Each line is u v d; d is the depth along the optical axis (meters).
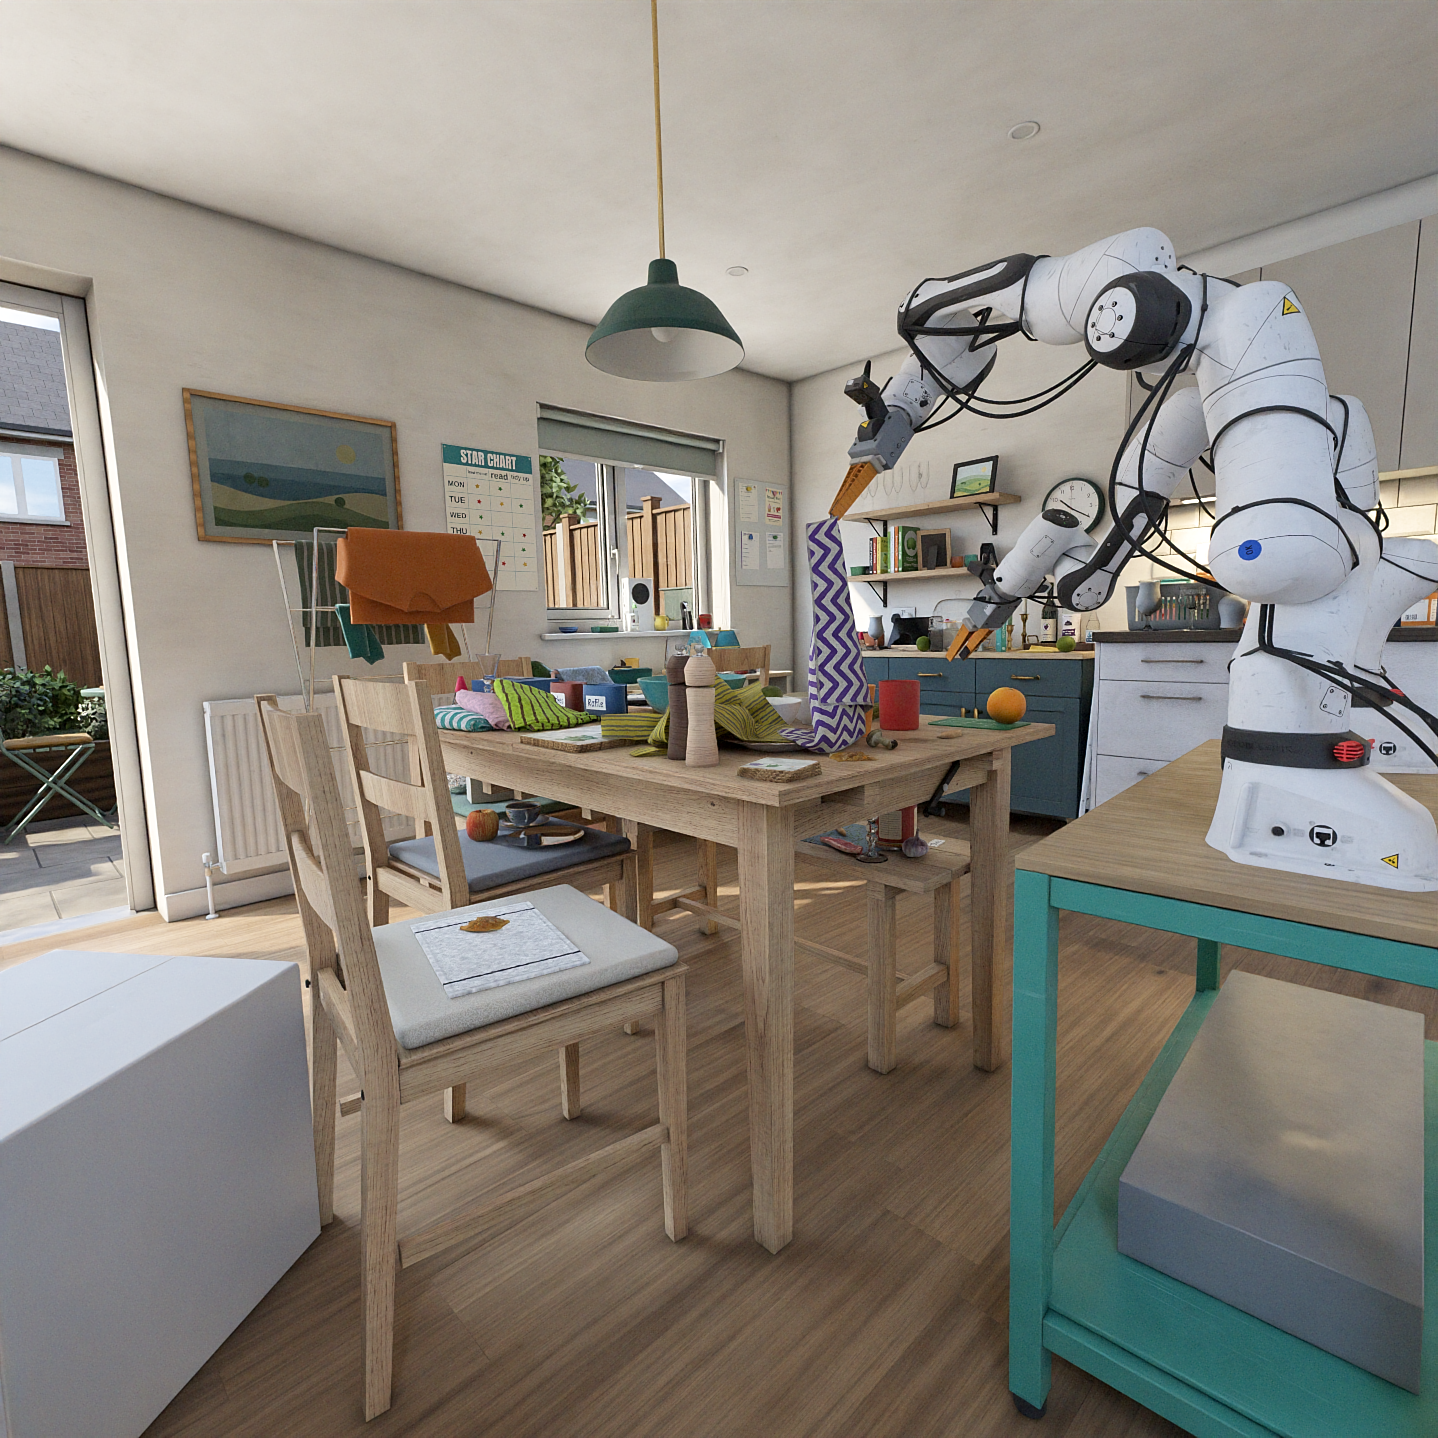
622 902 1.848
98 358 2.579
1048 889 0.887
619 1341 1.085
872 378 4.309
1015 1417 0.973
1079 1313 0.942
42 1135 0.862
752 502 4.556
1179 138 2.423
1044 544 1.564
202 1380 1.051
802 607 4.820
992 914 1.650
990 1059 1.693
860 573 4.270
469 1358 1.067
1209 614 2.825
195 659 2.735
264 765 2.811
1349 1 1.916
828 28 1.935
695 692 1.213
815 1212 1.309
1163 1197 0.986
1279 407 0.829
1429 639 2.327
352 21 1.884
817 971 2.205
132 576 2.602
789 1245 1.242
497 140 2.336
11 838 3.838
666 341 1.739
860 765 1.208
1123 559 1.489
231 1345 1.100
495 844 1.824
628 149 2.392
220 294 2.721
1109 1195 1.129
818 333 3.924
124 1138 0.954
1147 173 2.605
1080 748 3.298
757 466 4.577
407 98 2.150
